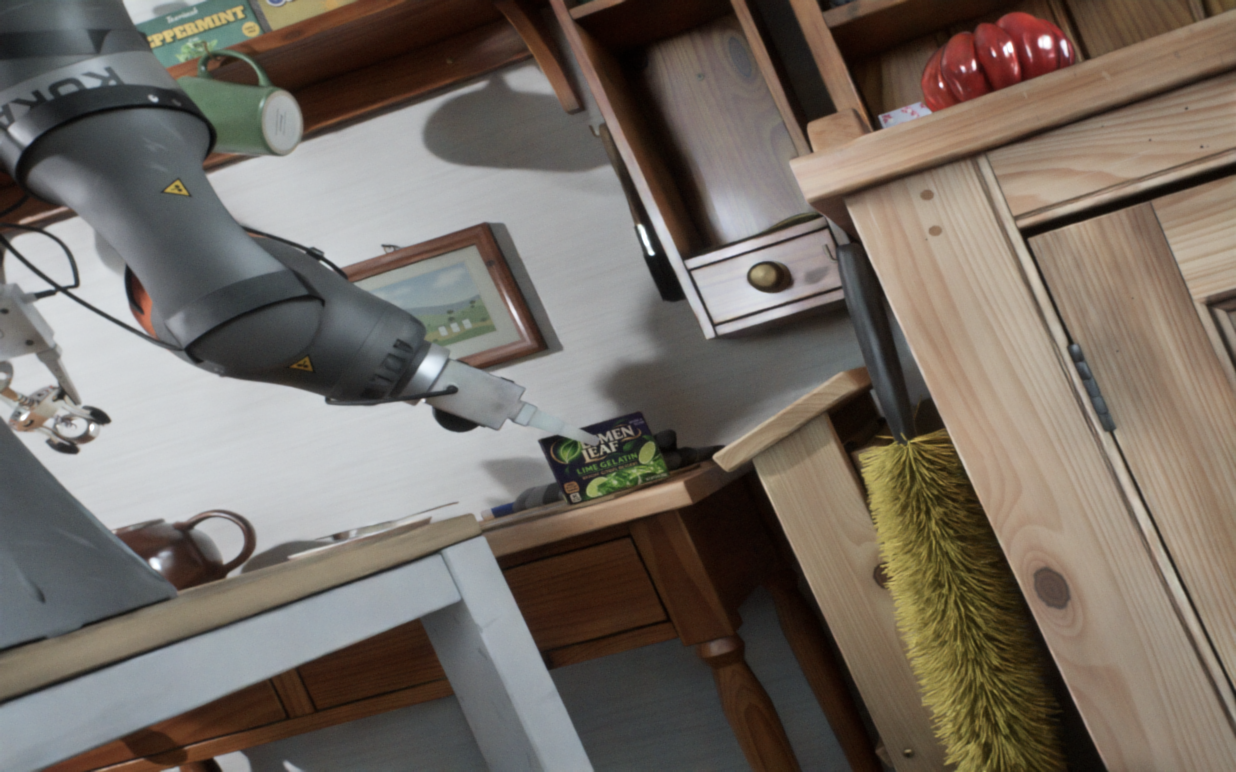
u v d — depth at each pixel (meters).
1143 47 0.792
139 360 1.578
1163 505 0.843
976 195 0.837
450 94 1.470
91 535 0.632
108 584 0.610
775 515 1.433
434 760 1.580
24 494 0.614
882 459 0.902
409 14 1.348
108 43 0.949
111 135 0.941
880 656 1.003
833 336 1.432
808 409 0.976
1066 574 0.859
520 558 1.112
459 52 1.444
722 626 1.084
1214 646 0.850
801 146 1.248
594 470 1.109
